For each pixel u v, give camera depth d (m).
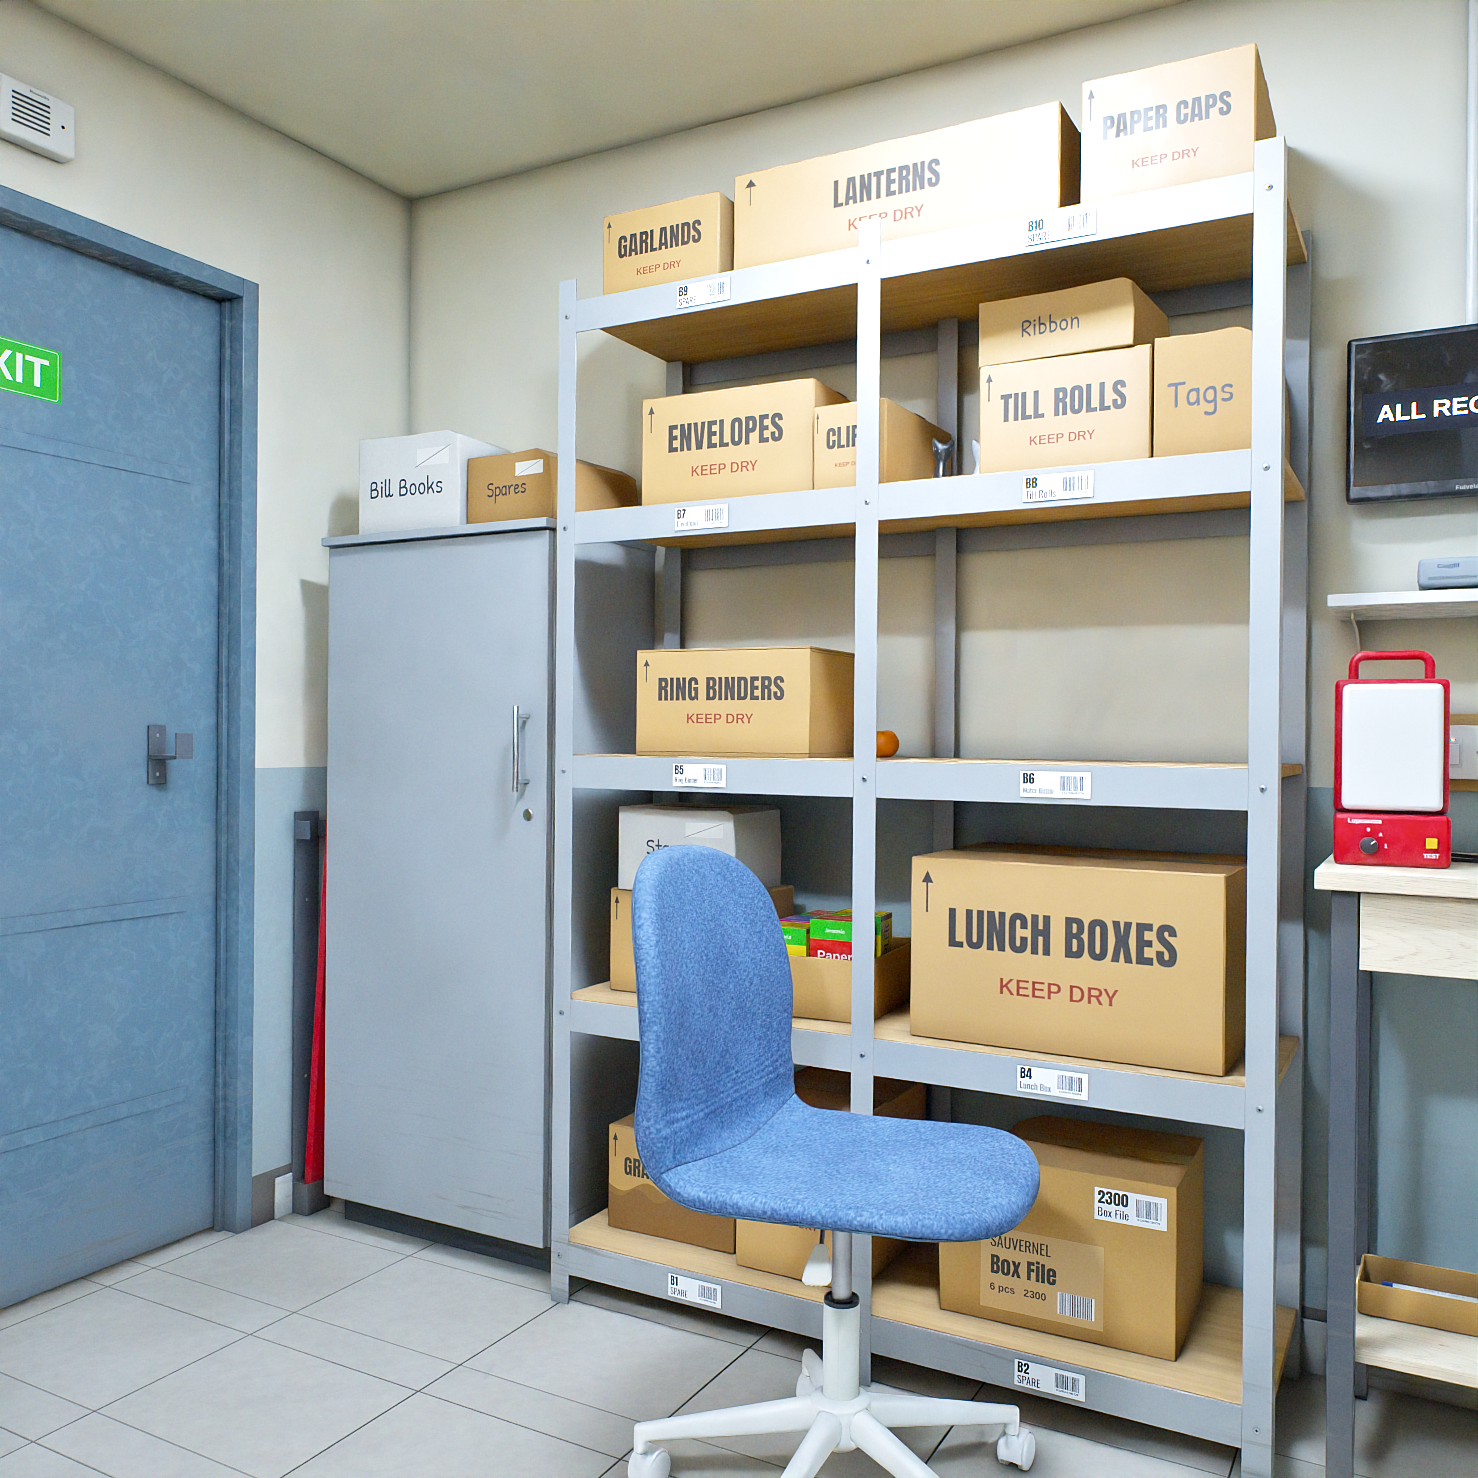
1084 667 2.376
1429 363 2.043
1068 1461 1.911
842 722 2.413
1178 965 1.923
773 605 2.689
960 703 2.491
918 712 2.533
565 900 2.425
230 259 2.710
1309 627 2.192
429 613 2.643
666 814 2.434
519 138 2.839
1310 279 2.169
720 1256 2.357
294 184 2.858
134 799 2.589
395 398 3.137
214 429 2.749
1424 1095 2.107
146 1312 2.374
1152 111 1.976
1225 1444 1.961
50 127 2.318
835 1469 1.885
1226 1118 1.856
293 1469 1.874
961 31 2.394
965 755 2.486
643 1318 2.367
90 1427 1.981
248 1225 2.773
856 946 2.137
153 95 2.547
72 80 2.397
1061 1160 2.091
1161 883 1.935
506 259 3.033
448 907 2.617
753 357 2.702
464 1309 2.397
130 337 2.572
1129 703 2.337
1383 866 1.833
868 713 2.127
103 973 2.533
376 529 2.777
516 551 2.534
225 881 2.761
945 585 2.462
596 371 2.908
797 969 2.267
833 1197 1.592
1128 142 1.993
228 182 2.704
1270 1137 1.827
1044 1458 1.918
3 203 2.285
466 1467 1.881
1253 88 1.908
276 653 2.826
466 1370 2.168
